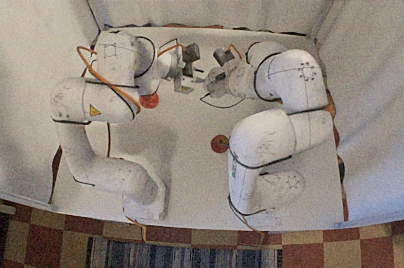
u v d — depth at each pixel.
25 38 0.601
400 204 0.507
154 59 0.530
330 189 0.785
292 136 0.359
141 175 0.534
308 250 1.502
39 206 0.668
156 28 1.078
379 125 0.607
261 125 0.360
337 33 0.860
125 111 0.410
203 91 0.938
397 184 0.526
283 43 1.045
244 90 0.581
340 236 1.531
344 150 0.794
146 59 0.473
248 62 0.577
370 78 0.668
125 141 0.855
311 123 0.362
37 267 1.426
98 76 0.385
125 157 0.831
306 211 0.757
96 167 0.525
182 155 0.836
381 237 1.511
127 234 1.550
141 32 1.069
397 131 0.548
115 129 0.874
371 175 0.636
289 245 1.520
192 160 0.829
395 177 0.536
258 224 0.673
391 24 0.552
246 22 1.057
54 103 0.409
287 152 0.371
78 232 1.543
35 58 0.655
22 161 0.639
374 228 1.541
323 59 1.000
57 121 0.426
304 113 0.363
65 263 1.452
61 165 0.816
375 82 0.631
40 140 0.734
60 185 0.787
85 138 0.512
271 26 1.053
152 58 0.514
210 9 0.999
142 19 1.058
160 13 1.021
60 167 0.813
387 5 0.551
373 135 0.642
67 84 0.408
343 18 0.799
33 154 0.707
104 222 1.578
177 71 0.665
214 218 0.752
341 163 1.585
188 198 0.777
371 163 0.648
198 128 0.876
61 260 1.458
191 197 0.779
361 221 0.620
